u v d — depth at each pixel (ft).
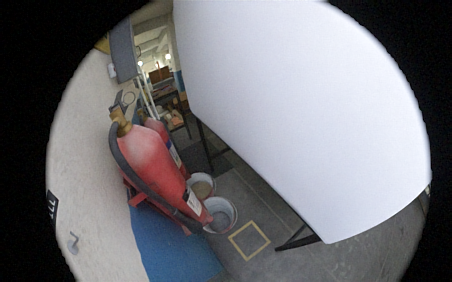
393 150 0.241
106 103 0.687
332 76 0.353
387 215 0.330
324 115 0.528
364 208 0.500
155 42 8.248
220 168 4.664
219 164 4.780
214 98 1.439
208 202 3.106
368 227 0.484
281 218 3.504
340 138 0.511
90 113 0.390
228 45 0.692
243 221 3.514
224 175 4.496
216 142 5.590
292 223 3.383
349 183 0.567
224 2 0.282
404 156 0.182
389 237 2.099
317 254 2.713
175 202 1.135
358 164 0.469
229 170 4.621
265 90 0.768
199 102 1.939
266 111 0.890
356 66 0.211
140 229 0.707
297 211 1.238
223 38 0.658
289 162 0.981
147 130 0.732
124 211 0.619
